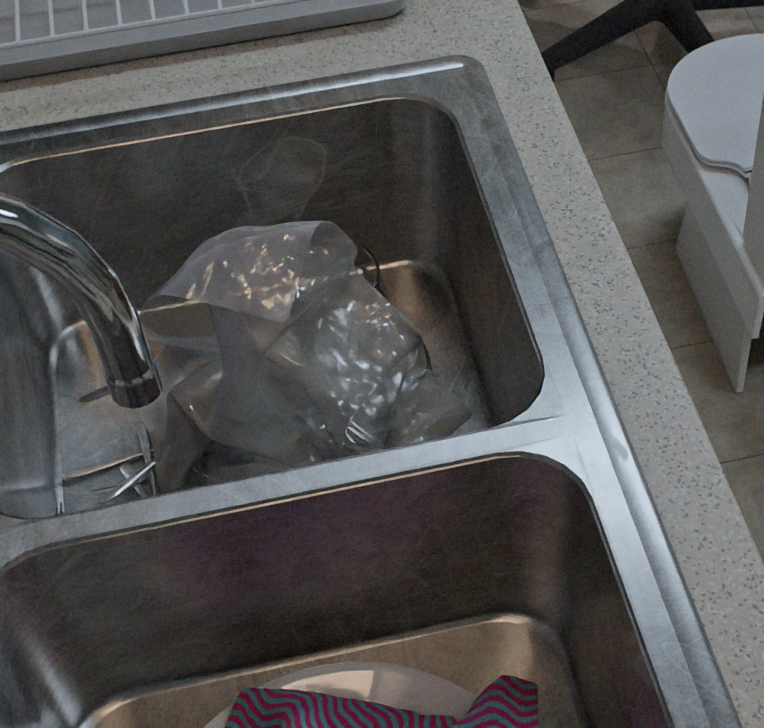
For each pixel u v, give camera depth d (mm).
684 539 842
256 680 985
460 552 950
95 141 1092
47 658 908
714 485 866
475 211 1068
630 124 2478
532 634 1001
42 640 898
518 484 907
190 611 930
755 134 1919
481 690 974
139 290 1204
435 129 1128
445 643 999
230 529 877
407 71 1134
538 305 965
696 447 885
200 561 893
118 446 1122
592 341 945
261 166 1138
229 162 1128
